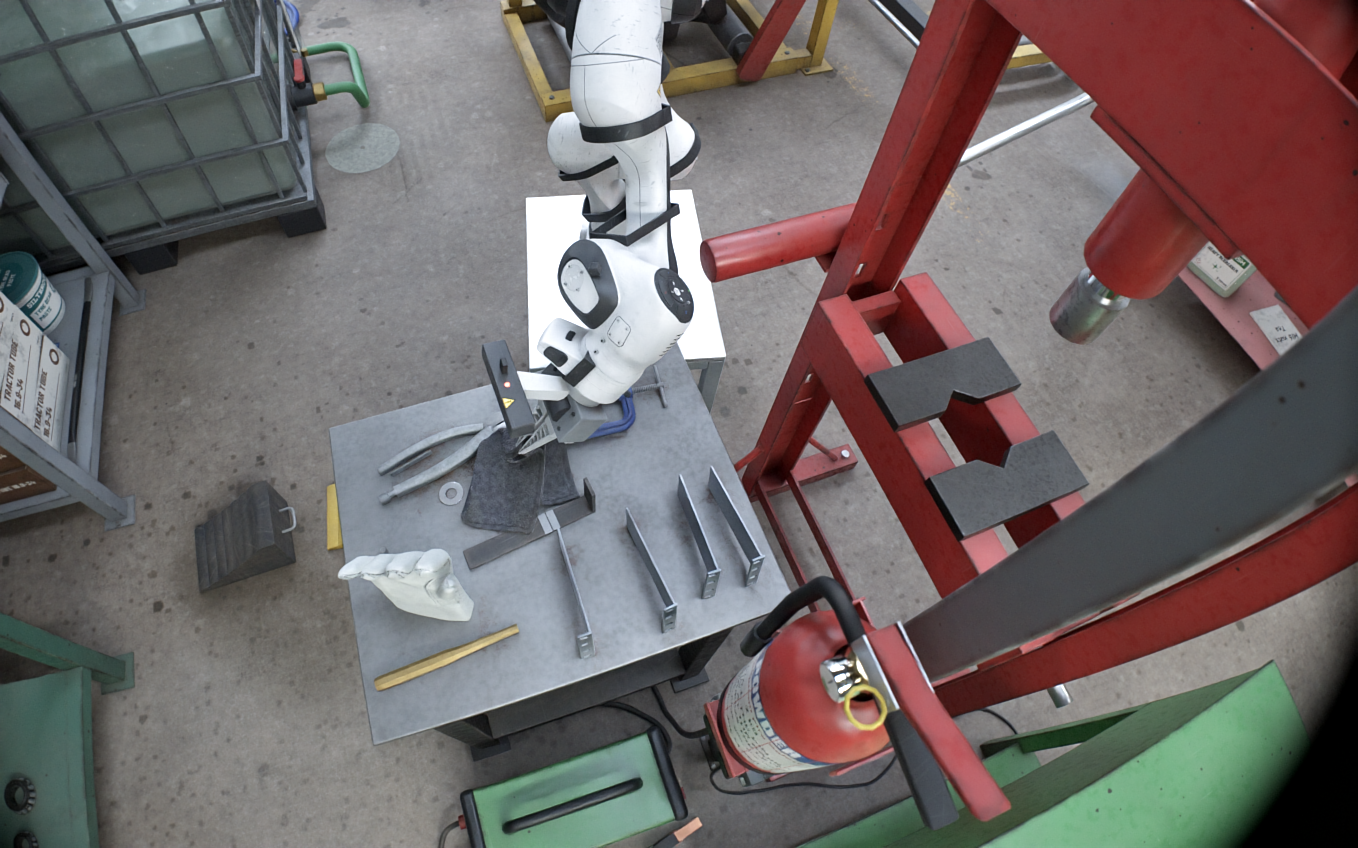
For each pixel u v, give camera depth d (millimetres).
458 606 913
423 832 1463
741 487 1078
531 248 1511
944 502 919
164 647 1667
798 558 1831
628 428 1133
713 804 1506
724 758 704
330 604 1747
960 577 927
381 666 925
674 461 1101
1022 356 2198
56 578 1750
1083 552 348
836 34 3200
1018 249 2459
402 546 1020
